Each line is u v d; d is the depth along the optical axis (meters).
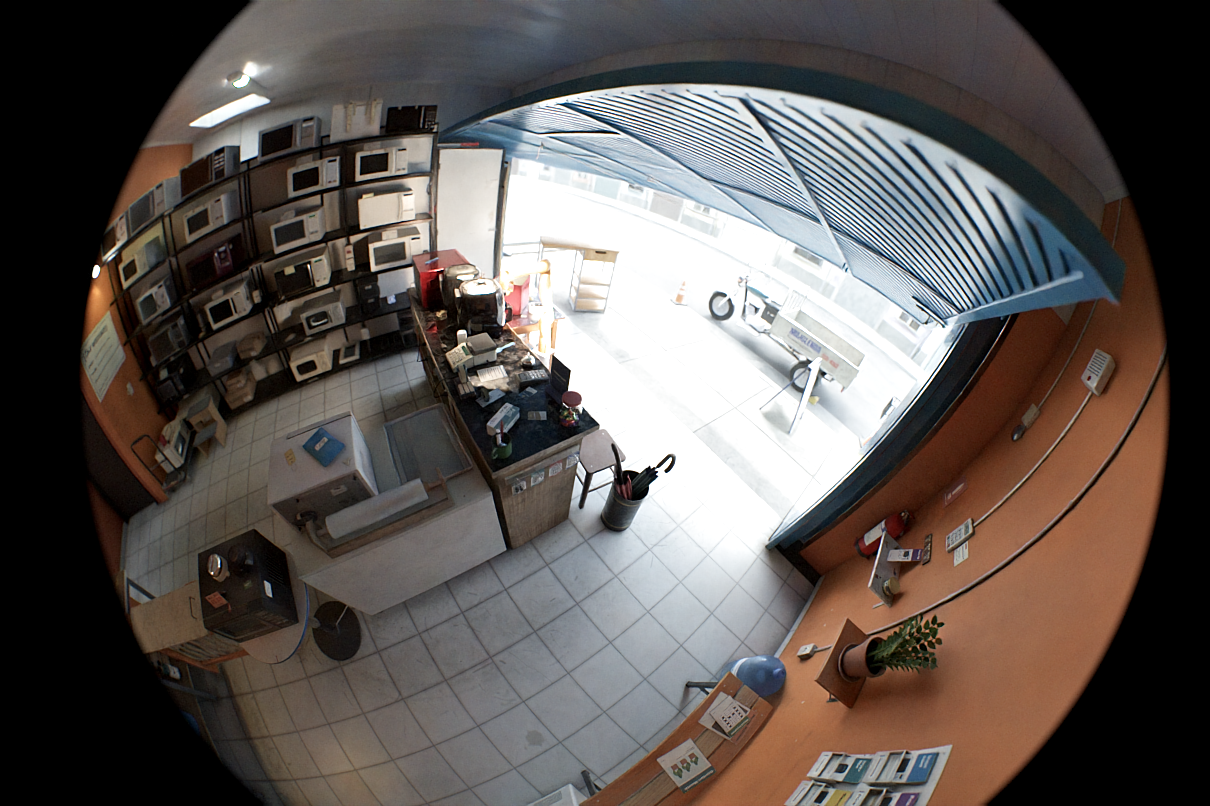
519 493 1.406
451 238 2.875
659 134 1.004
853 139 0.371
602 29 1.350
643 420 2.993
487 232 3.132
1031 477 0.458
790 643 1.476
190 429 0.953
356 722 0.583
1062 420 0.346
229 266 0.936
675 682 1.325
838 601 1.434
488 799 0.524
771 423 3.427
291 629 0.498
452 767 0.628
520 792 0.620
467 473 1.249
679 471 2.612
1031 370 0.624
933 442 1.212
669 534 2.137
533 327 2.569
